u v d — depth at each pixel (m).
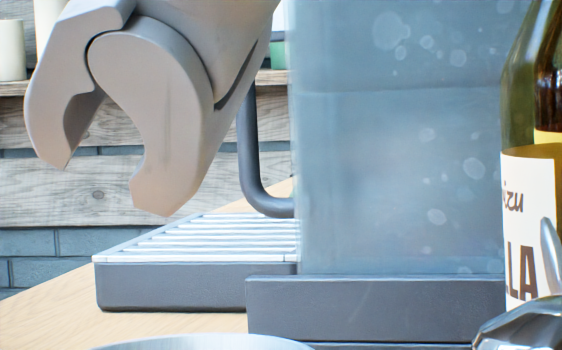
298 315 0.889
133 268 1.064
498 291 0.852
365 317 0.877
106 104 3.009
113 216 3.032
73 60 0.569
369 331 0.877
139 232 3.041
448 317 0.863
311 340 0.889
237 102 0.616
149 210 0.642
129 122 2.999
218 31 0.548
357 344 0.881
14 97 3.066
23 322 1.058
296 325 0.890
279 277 0.892
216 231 1.167
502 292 0.852
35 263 3.117
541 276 0.564
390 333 0.874
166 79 0.558
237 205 1.641
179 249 1.085
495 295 0.853
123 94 0.573
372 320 0.876
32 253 3.117
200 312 1.058
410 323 0.869
